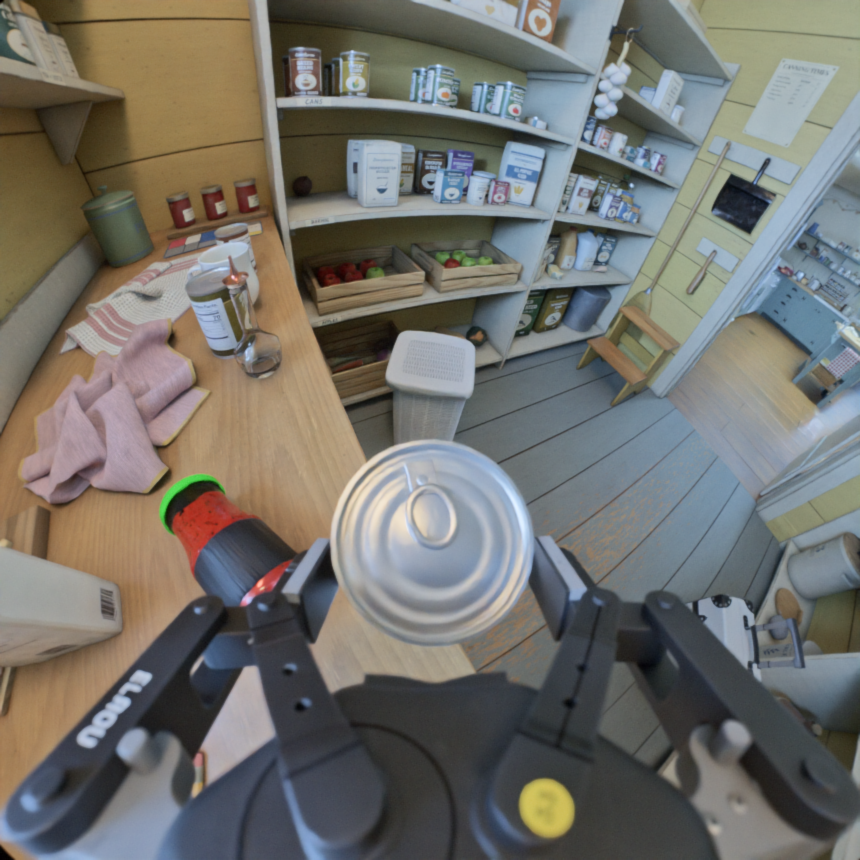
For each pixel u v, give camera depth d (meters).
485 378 1.759
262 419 0.341
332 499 0.296
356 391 1.412
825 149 0.634
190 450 0.301
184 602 0.208
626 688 0.846
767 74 0.668
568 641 0.055
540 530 1.238
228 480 0.288
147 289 0.443
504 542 0.116
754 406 2.122
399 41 0.629
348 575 0.097
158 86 0.458
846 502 0.930
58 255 0.419
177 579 0.218
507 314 1.583
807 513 1.119
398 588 0.099
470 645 0.937
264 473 0.301
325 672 0.200
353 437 0.343
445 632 0.096
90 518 0.226
